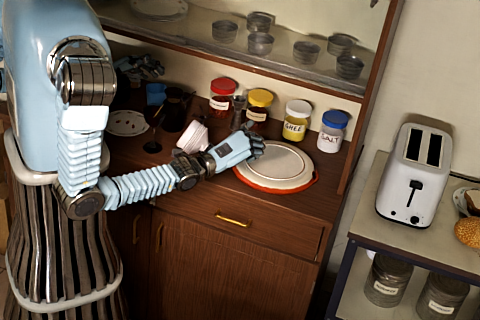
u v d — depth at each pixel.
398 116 1.946
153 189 1.497
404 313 1.932
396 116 1.948
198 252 1.965
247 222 1.822
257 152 1.631
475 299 2.018
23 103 1.247
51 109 1.257
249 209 1.792
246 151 1.608
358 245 1.709
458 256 1.654
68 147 1.226
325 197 1.780
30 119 1.261
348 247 1.724
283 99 2.039
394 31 1.720
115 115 1.975
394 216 1.714
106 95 1.152
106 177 1.435
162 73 1.929
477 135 1.887
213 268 1.980
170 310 2.174
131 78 2.096
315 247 1.780
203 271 2.004
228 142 1.620
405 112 1.930
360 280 2.024
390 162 1.682
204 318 2.131
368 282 1.942
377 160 1.974
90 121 1.185
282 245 1.822
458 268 1.618
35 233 1.464
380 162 1.967
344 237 2.283
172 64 2.120
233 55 1.703
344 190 1.811
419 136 1.800
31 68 1.191
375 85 1.646
